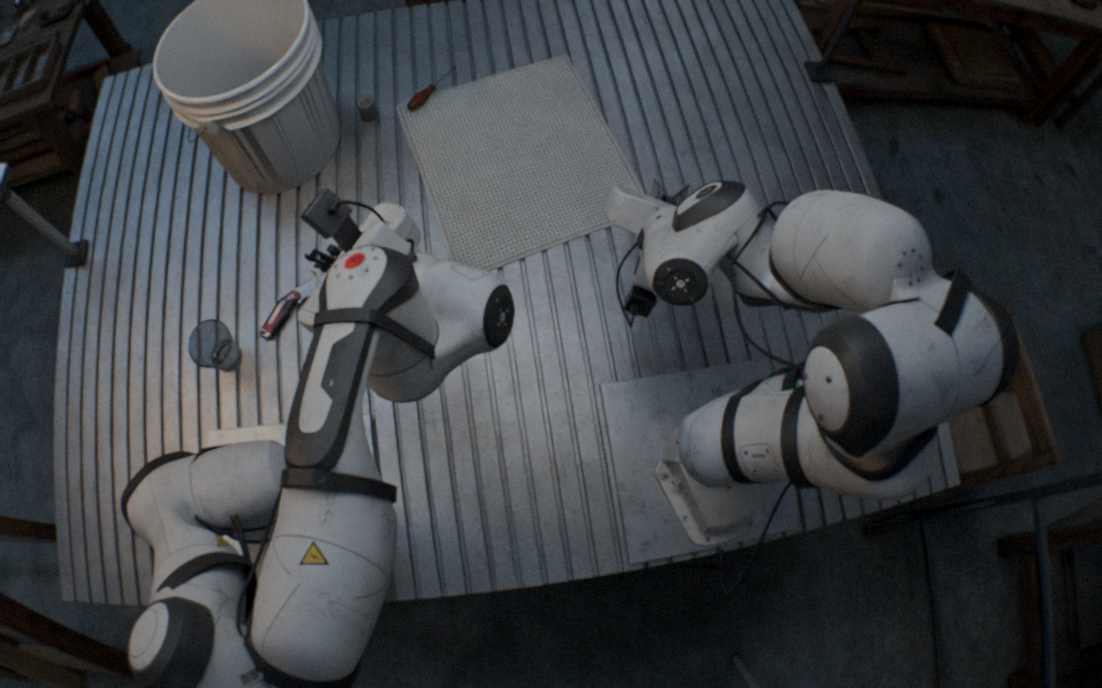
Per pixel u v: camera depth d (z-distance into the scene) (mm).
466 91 1380
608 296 1235
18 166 2057
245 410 1153
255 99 997
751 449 718
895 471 506
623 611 1882
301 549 497
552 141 1340
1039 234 2347
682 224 829
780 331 1219
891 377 439
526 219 1280
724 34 1460
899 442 506
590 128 1352
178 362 1180
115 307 1218
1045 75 2403
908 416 451
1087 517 1745
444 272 736
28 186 2349
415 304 659
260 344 1195
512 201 1293
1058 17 1738
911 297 486
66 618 1783
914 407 447
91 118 2088
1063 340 2184
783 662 1818
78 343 1186
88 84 2235
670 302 836
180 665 416
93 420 1135
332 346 587
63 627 1400
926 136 2480
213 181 1309
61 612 1788
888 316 472
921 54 2393
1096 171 2500
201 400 1157
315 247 1260
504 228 1274
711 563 1930
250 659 468
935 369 442
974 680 1751
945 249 2300
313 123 1186
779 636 1848
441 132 1344
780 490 1107
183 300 1234
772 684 1795
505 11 1465
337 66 1409
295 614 461
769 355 661
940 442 1148
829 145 1363
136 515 704
